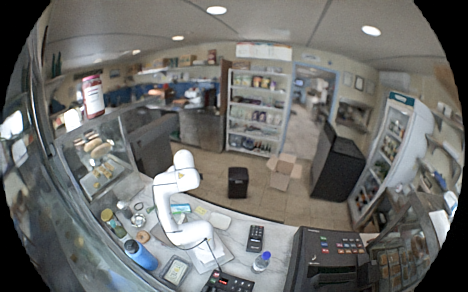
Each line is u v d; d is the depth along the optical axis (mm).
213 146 3174
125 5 568
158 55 3335
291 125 5324
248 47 2508
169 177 469
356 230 1299
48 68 695
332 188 1864
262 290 423
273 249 628
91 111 504
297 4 751
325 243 487
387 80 1307
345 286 248
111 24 793
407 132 709
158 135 1955
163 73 3401
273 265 542
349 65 1958
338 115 3404
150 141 1782
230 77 2846
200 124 3051
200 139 3221
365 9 370
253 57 2576
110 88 3400
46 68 624
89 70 2419
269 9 976
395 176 910
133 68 3419
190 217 802
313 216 1771
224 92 2746
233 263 561
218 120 2860
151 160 2017
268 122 2775
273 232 727
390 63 995
